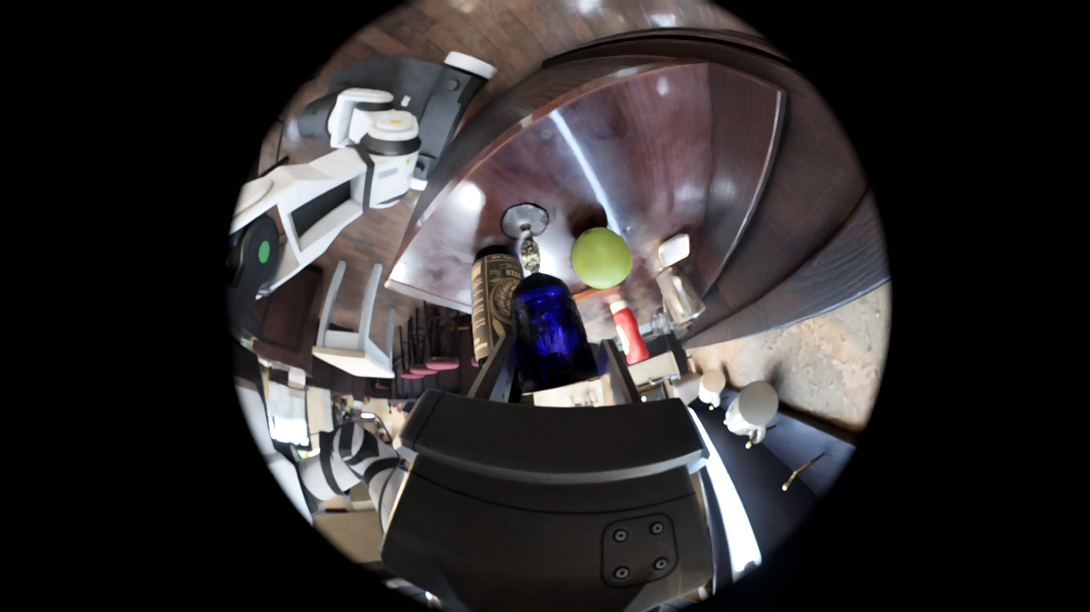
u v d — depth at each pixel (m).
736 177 0.110
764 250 0.138
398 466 0.140
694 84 0.060
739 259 0.205
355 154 0.141
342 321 1.447
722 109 0.067
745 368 0.273
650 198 0.181
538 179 0.141
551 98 0.116
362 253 0.898
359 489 0.714
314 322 0.738
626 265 0.187
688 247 0.273
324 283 0.882
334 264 0.817
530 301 0.116
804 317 0.082
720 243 0.208
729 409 0.212
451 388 1.858
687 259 0.340
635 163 0.139
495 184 0.135
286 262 0.087
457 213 0.148
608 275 0.188
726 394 0.380
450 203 0.136
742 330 0.239
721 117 0.075
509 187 0.141
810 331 0.082
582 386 2.845
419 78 0.224
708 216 0.207
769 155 0.056
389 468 0.126
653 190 0.171
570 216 0.188
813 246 0.059
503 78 0.408
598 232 0.183
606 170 0.144
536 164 0.128
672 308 0.342
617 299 0.444
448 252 0.186
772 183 0.081
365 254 0.919
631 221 0.212
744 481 0.108
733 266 0.230
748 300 0.213
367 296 0.907
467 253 0.197
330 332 0.643
